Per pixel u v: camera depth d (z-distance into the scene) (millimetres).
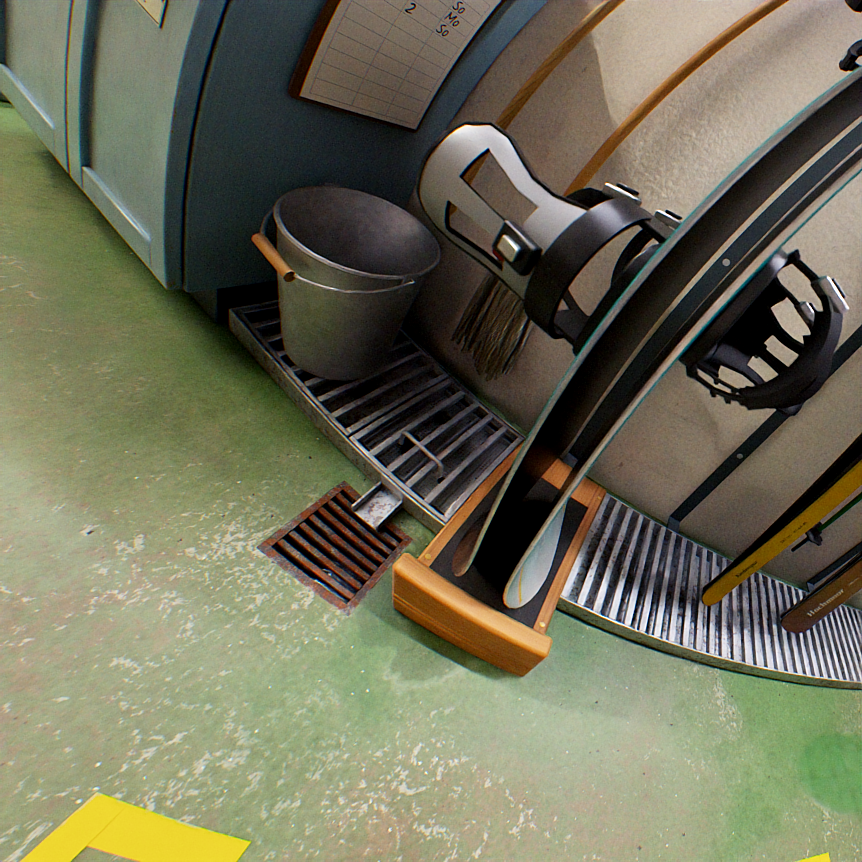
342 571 162
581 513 534
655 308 358
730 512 789
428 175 144
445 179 151
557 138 434
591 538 529
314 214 182
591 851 131
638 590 552
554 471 555
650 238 417
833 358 680
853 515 865
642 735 317
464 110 354
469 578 285
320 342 206
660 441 686
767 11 387
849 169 227
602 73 405
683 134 483
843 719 580
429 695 160
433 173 145
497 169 423
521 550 384
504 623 241
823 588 682
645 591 534
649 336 604
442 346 509
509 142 173
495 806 116
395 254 344
